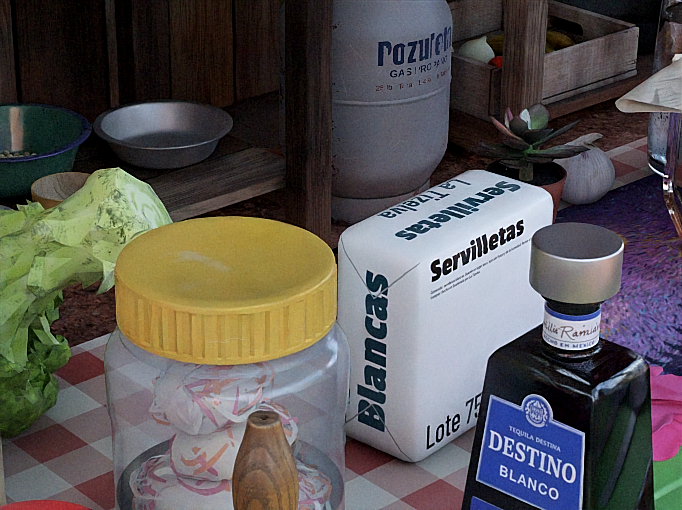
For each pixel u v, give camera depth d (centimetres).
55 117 284.0
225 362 72.1
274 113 353.1
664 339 105.5
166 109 296.5
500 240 91.5
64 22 314.8
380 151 292.9
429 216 91.0
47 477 90.9
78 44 318.5
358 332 90.8
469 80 317.3
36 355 97.8
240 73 347.4
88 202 90.1
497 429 78.9
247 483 65.5
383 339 89.7
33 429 95.3
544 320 77.0
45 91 316.9
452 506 88.8
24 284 90.4
